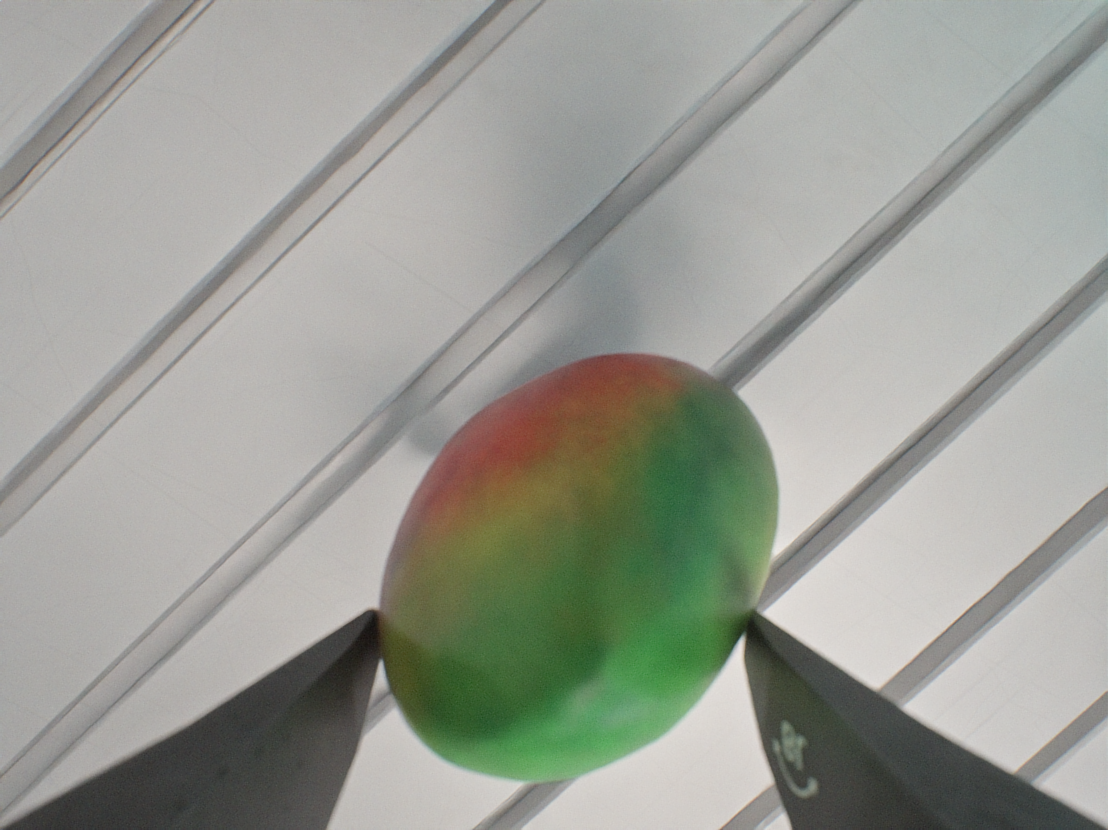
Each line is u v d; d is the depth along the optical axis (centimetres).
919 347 20.7
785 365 20.5
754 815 23.3
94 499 19.7
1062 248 20.6
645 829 22.5
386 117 19.5
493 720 8.9
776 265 20.1
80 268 18.8
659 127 19.3
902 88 19.6
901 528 21.5
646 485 10.1
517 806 23.0
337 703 10.0
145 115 18.3
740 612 10.8
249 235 19.0
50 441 19.6
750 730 22.2
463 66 19.8
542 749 8.9
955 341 20.8
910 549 21.7
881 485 22.0
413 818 21.8
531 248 19.5
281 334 19.4
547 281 20.9
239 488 19.9
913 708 22.5
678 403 11.7
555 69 18.9
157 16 18.4
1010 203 20.3
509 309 20.9
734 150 19.5
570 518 9.6
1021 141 20.1
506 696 8.8
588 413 11.2
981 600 23.2
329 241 19.1
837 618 21.8
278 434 19.8
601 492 9.9
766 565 11.7
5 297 18.8
